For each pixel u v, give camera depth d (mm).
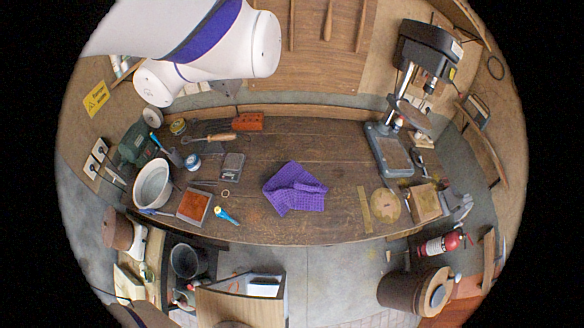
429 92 286
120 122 368
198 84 528
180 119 645
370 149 585
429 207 368
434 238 615
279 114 694
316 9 305
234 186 471
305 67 504
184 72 143
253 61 132
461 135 519
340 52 439
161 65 119
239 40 100
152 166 439
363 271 913
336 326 603
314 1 278
